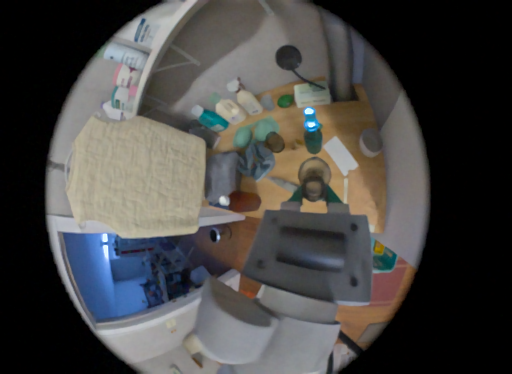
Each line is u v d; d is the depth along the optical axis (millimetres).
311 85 394
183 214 503
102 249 2622
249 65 396
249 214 651
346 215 76
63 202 207
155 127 367
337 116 375
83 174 171
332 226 78
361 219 66
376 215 267
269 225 111
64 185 213
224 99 607
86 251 1202
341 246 56
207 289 51
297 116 502
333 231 69
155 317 646
